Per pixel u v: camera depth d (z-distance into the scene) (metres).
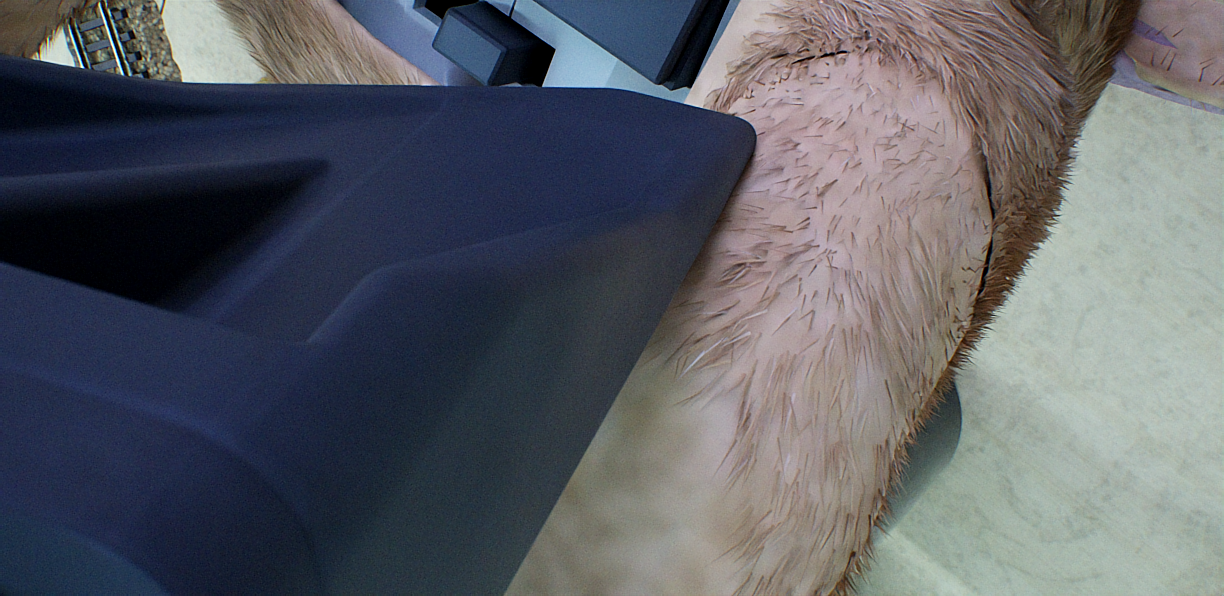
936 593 0.384
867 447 0.110
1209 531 0.340
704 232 0.104
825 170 0.118
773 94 0.129
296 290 0.084
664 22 0.142
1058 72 0.145
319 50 0.161
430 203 0.096
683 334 0.106
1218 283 0.321
